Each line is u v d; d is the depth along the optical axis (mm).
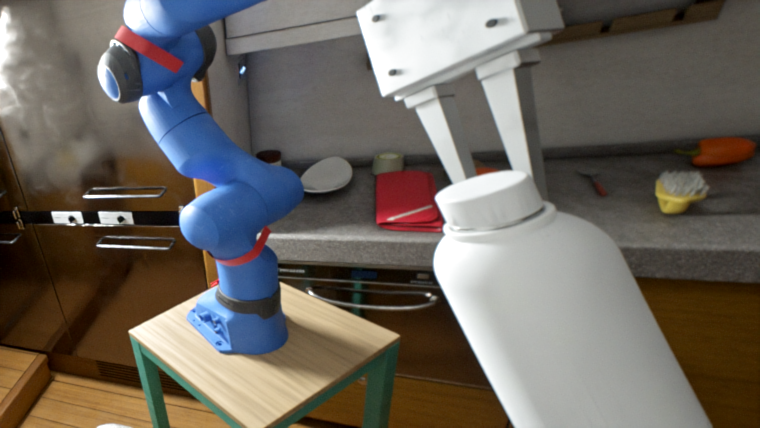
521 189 276
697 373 1113
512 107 309
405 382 1453
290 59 1628
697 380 1121
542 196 311
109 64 774
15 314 2143
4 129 1577
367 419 1030
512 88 307
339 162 1674
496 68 310
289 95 1694
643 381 273
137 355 1111
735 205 1097
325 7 1237
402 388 1470
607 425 284
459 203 292
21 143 1579
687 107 1307
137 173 1451
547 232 274
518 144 311
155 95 853
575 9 1285
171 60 770
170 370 978
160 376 2017
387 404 987
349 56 1549
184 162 838
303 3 1253
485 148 1532
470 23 313
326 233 1347
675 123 1332
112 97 827
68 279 1857
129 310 1806
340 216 1417
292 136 1770
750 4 1177
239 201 776
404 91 370
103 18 1229
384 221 1280
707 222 1063
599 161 1390
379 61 373
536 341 284
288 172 835
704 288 1018
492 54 315
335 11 1233
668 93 1306
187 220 790
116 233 1621
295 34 1297
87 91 1368
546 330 279
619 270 267
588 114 1388
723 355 1073
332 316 985
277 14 1292
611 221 1129
